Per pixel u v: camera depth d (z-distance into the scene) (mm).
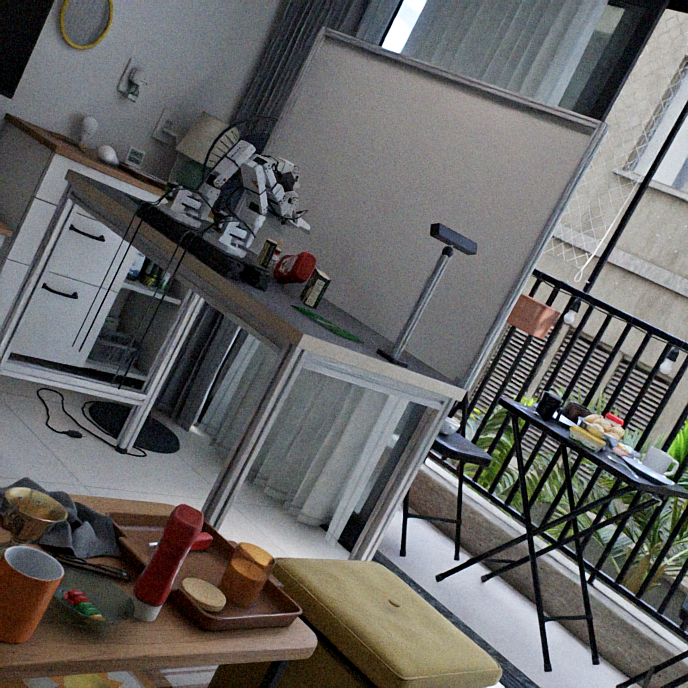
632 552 4014
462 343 2608
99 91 3656
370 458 3445
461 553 4257
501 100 2707
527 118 2637
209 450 3891
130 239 2634
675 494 3562
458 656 1949
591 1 3259
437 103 2857
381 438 3433
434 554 4052
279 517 3557
